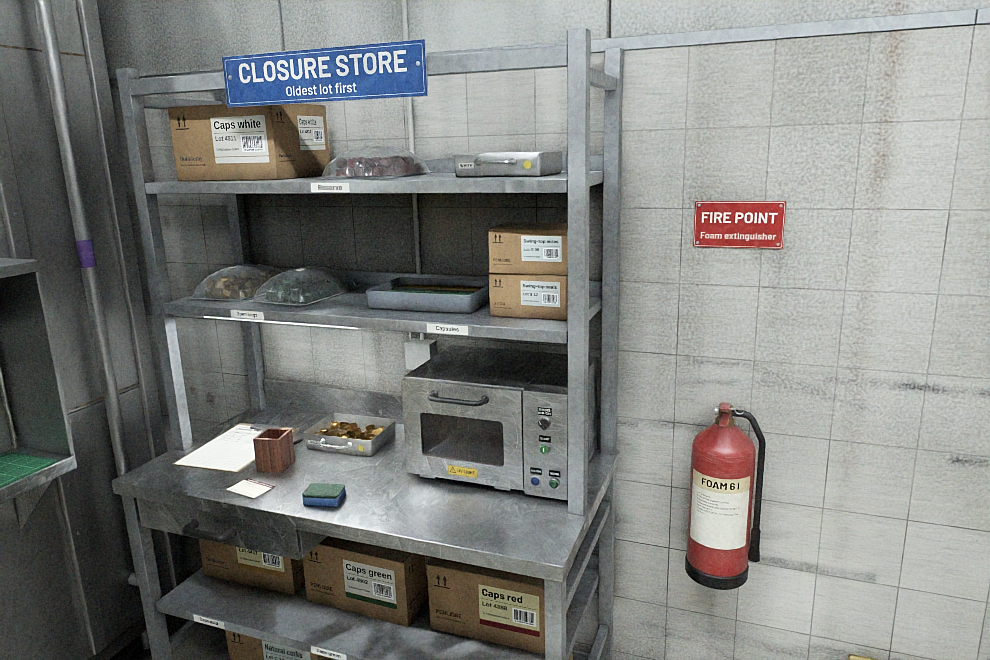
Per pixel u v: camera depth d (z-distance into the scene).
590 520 1.738
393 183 1.670
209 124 1.901
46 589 2.077
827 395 1.830
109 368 2.154
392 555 1.923
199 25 2.234
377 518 1.725
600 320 2.000
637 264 1.923
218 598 2.087
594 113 1.865
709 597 2.091
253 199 2.324
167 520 1.948
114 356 2.244
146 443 2.386
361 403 2.340
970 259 1.642
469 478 1.845
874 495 1.850
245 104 1.757
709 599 2.092
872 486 1.846
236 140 1.884
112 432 2.199
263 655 2.199
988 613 1.821
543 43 1.865
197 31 2.242
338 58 1.636
